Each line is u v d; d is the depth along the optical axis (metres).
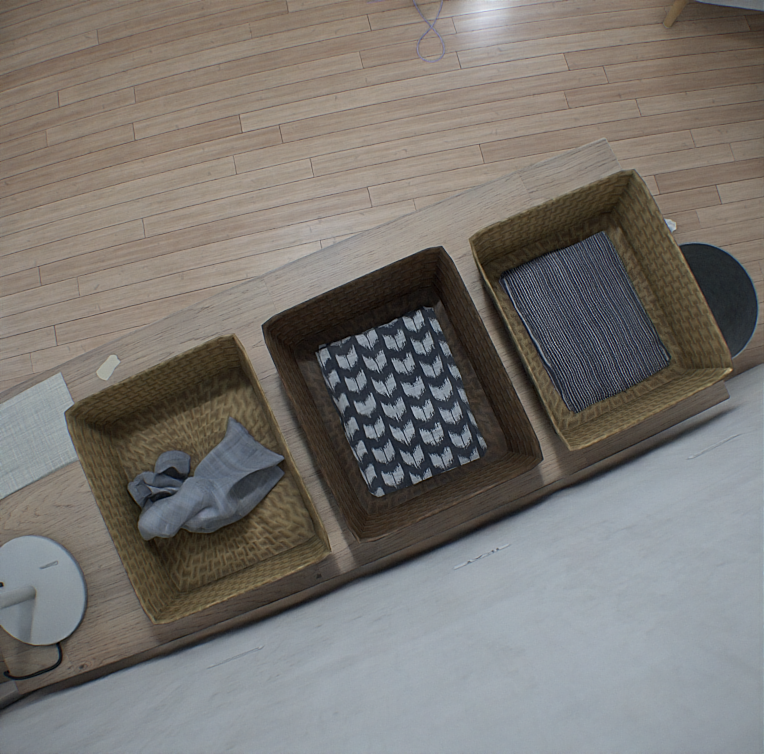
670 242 1.241
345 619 0.956
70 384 1.338
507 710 0.407
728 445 0.970
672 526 0.676
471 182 2.126
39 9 2.207
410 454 1.307
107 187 2.129
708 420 1.352
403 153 2.137
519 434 1.250
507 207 1.373
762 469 0.722
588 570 0.661
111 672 1.326
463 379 1.333
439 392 1.318
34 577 1.269
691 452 1.070
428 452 1.307
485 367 1.275
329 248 1.365
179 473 1.282
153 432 1.323
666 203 2.119
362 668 0.653
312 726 0.528
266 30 2.187
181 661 1.141
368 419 1.313
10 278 2.099
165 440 1.322
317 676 0.690
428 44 2.179
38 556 1.279
